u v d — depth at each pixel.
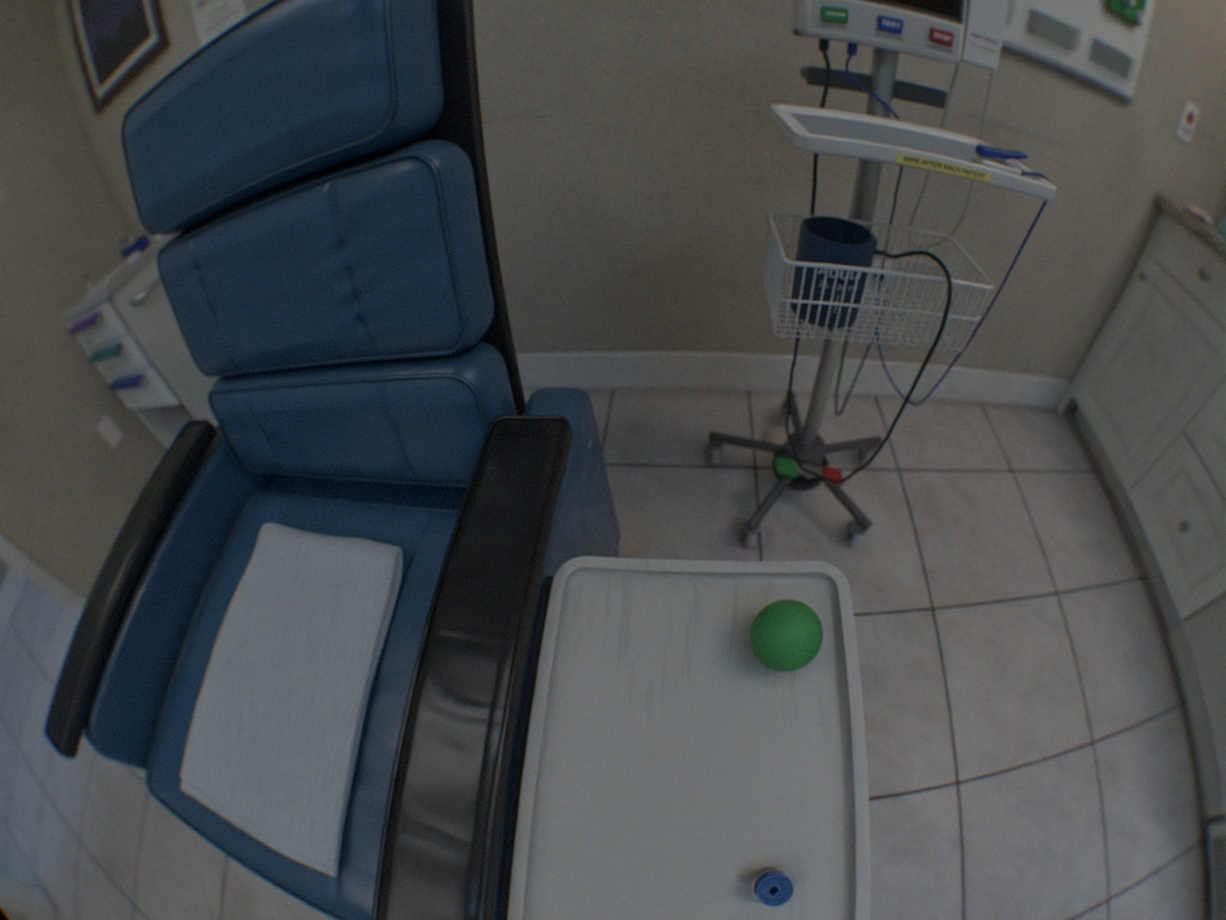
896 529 1.143
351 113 0.296
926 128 0.512
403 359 0.517
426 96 0.332
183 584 0.477
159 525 0.439
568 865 0.266
